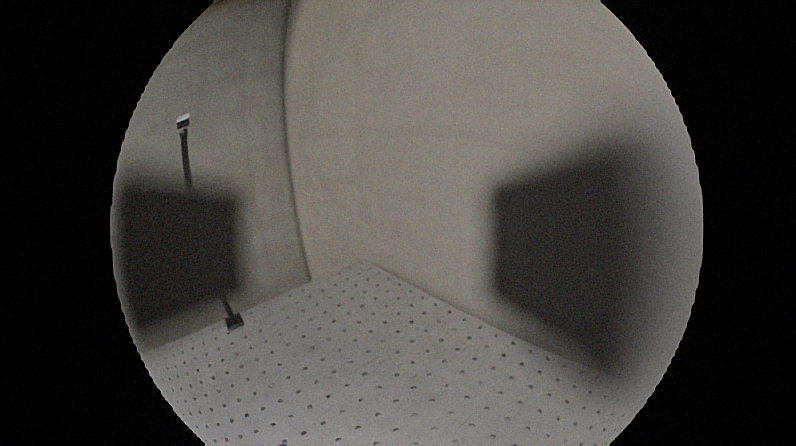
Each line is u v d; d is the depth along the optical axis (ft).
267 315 2.267
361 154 3.041
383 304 2.473
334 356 1.852
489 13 1.410
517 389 1.460
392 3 1.953
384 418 1.345
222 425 0.979
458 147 2.081
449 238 2.456
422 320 2.245
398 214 2.881
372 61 2.434
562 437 0.955
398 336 2.070
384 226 3.131
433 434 1.217
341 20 2.548
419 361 1.810
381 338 2.051
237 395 1.324
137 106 1.535
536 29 1.236
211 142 3.562
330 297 2.595
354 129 2.999
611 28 0.742
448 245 2.491
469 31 1.601
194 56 2.502
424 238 2.700
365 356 1.864
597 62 1.035
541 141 1.570
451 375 1.664
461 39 1.680
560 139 1.464
